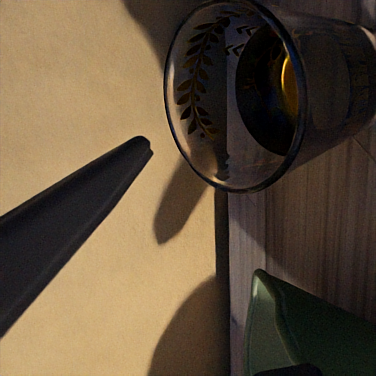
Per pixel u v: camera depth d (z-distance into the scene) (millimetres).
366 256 176
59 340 199
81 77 180
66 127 181
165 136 212
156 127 208
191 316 247
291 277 207
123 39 188
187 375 255
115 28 185
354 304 185
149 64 199
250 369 194
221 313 262
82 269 198
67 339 201
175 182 221
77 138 185
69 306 198
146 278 222
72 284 197
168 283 231
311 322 135
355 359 124
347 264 184
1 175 169
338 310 145
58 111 177
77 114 182
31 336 190
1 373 185
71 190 51
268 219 209
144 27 193
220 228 247
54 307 194
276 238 208
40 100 172
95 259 201
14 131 168
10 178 171
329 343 128
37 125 173
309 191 189
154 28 197
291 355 125
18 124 169
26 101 169
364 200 172
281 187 199
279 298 144
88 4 176
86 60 180
